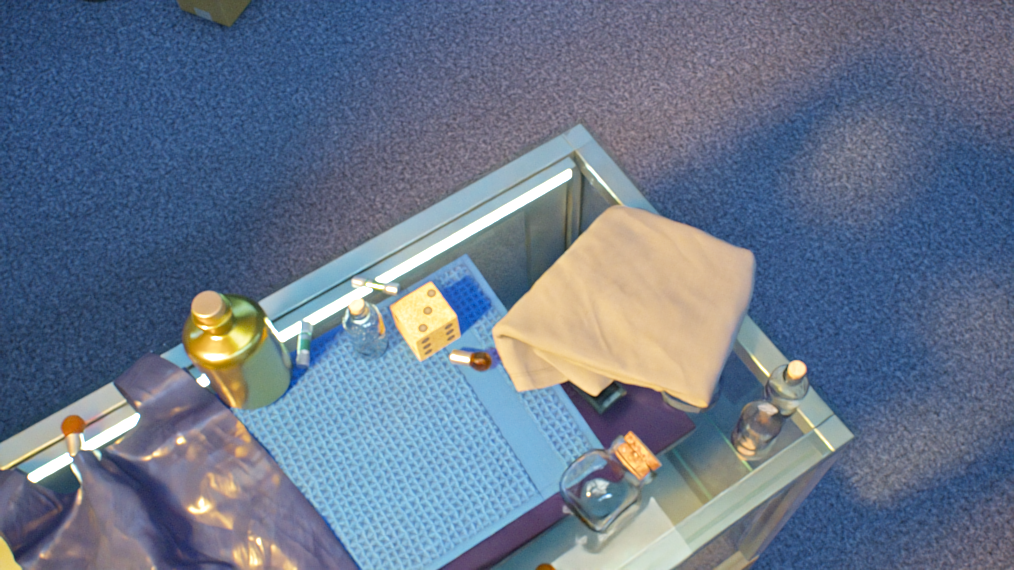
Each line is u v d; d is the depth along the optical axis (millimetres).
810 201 2321
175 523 967
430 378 1054
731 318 1059
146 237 2296
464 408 1037
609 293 1078
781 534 1941
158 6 2650
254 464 1004
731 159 2383
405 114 2464
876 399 2077
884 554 1921
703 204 2321
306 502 986
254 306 963
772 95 2477
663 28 2592
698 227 2290
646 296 1077
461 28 2602
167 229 2306
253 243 2284
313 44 2580
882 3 2621
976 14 2596
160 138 2435
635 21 2605
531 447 1015
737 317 1064
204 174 2381
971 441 2030
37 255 2276
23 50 2578
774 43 2561
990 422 2050
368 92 2500
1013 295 2193
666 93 2486
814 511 1963
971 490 1981
